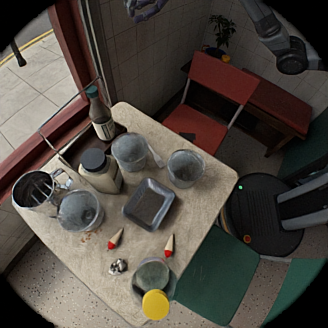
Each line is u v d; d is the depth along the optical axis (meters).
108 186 0.480
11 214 0.788
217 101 1.643
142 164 0.609
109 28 0.661
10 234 0.848
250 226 1.001
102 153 0.408
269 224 1.009
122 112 0.725
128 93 1.062
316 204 0.752
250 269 0.703
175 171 0.572
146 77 1.117
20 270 1.018
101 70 0.712
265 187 1.121
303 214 0.831
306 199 0.823
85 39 0.613
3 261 0.883
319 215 0.724
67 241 0.491
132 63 0.922
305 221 0.812
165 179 0.599
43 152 0.833
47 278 1.020
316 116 1.288
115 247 0.494
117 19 0.661
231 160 1.503
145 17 0.442
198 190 0.587
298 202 0.879
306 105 1.226
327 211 0.678
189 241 0.512
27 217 0.512
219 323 0.603
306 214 0.809
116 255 0.484
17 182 0.422
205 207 0.562
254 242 0.959
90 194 0.467
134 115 0.721
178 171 0.596
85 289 1.014
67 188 0.544
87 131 0.631
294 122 1.126
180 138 0.680
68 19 0.547
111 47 0.737
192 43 1.339
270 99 1.214
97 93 0.456
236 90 0.855
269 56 1.213
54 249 0.478
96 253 0.483
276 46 0.441
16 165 0.738
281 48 0.441
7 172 0.712
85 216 0.523
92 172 0.404
